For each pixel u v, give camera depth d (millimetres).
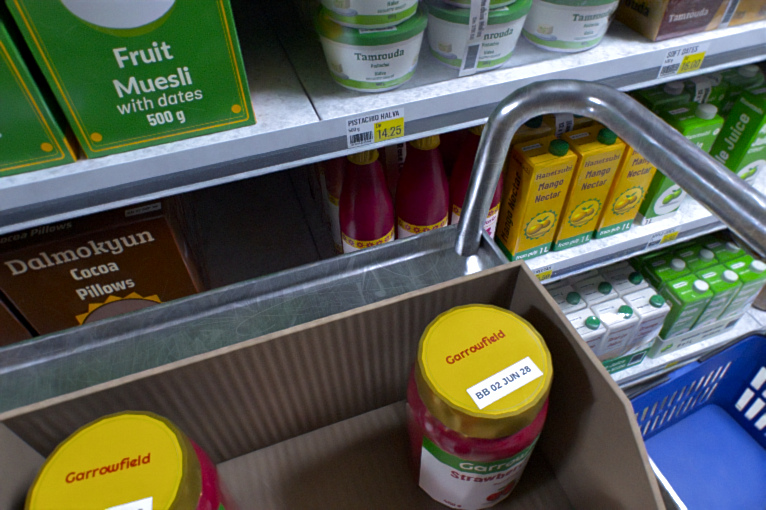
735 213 273
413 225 695
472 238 446
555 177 716
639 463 237
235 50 453
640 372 1138
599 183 757
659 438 1192
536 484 323
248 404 300
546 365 247
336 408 339
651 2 596
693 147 301
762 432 1165
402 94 542
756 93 803
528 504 315
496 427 233
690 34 620
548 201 746
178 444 224
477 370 246
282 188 975
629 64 592
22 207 462
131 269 573
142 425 231
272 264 841
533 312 297
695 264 1090
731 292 1062
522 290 303
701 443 1182
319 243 872
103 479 215
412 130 551
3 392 380
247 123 504
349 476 329
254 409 306
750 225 267
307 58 603
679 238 910
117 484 213
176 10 415
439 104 540
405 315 293
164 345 405
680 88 798
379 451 339
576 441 288
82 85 429
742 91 815
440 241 469
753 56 653
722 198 279
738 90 836
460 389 239
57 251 526
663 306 1017
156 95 455
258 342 265
